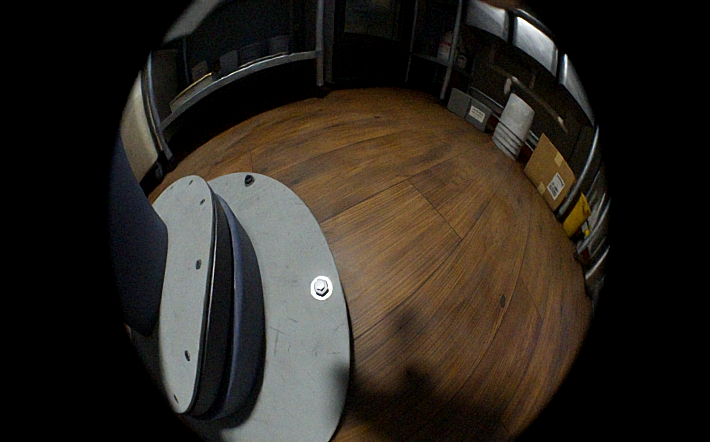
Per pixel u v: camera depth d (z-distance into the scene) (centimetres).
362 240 27.3
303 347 13.8
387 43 69.7
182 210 11.0
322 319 15.9
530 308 18.1
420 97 91.4
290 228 22.2
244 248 15.5
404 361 16.8
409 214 31.2
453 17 59.9
